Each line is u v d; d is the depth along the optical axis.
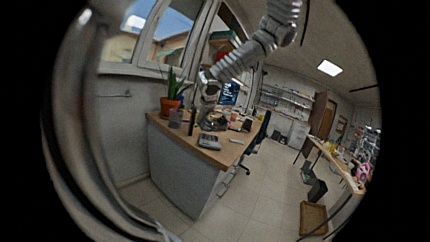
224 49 1.113
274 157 1.998
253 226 0.577
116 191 0.060
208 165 0.450
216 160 0.400
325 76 1.700
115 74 0.448
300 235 0.282
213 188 0.465
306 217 0.484
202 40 0.923
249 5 0.906
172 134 0.536
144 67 0.613
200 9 0.722
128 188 0.669
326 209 0.419
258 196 0.970
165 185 0.733
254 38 0.231
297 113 2.967
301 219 0.488
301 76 2.696
